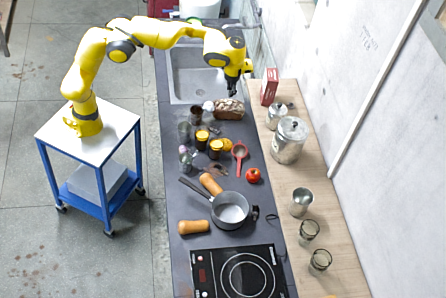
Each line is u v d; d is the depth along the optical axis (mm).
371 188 1334
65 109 2367
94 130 2270
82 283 2573
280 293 1728
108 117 2367
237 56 1888
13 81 3456
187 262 1830
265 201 2052
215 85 2707
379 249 1304
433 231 1057
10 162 3010
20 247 2660
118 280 2607
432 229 1061
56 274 2587
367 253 1375
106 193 2581
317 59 1687
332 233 1473
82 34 3878
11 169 2978
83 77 2001
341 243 1454
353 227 1459
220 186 2074
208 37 1926
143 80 3623
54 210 2832
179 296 1742
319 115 1692
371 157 1325
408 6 1114
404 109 1150
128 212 2883
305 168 1624
